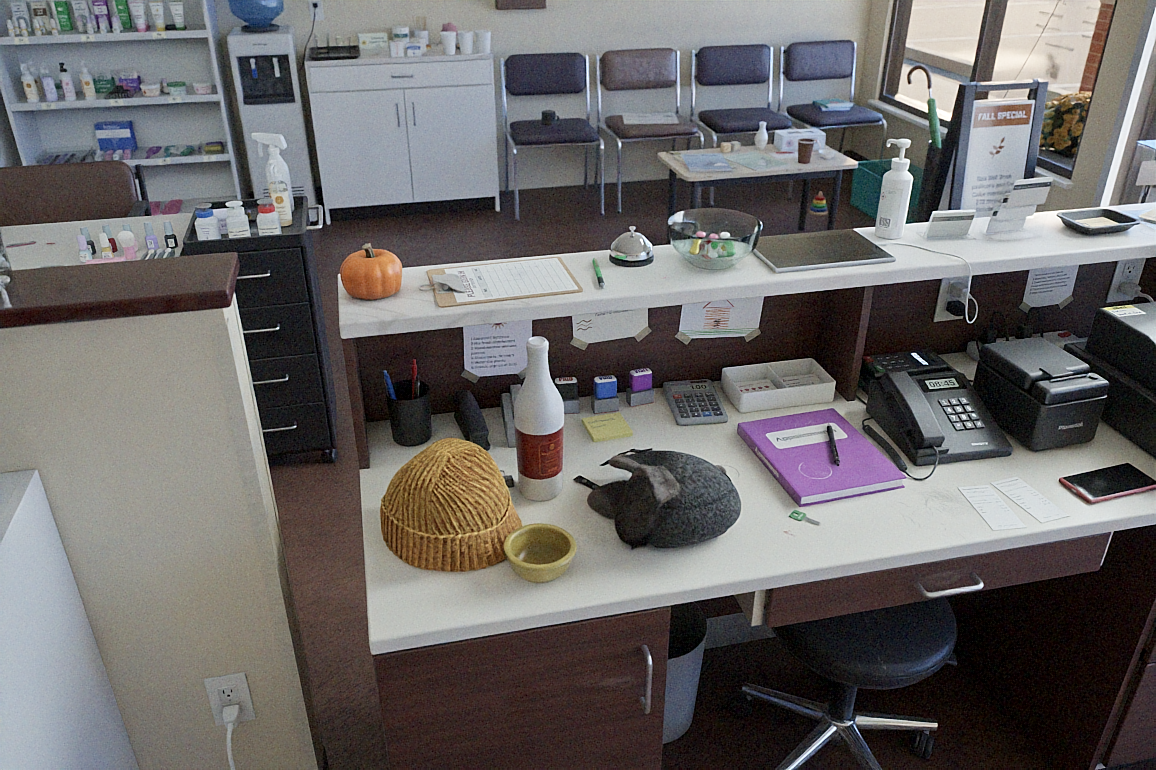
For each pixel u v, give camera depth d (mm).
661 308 1822
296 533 2717
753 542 1467
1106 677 1813
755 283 1641
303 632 2364
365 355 1727
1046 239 1823
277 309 2697
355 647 2317
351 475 2976
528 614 1328
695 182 4361
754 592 1440
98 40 4456
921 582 1489
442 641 1313
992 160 4250
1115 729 1839
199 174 5160
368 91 4792
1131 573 1720
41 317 1251
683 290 1615
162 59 4849
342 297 1589
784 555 1439
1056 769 1989
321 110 4783
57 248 2624
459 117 4957
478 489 1401
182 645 1582
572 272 1684
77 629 1458
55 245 2645
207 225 2574
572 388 1788
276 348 2752
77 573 1471
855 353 1800
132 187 3246
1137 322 1724
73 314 1259
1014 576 1533
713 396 1841
